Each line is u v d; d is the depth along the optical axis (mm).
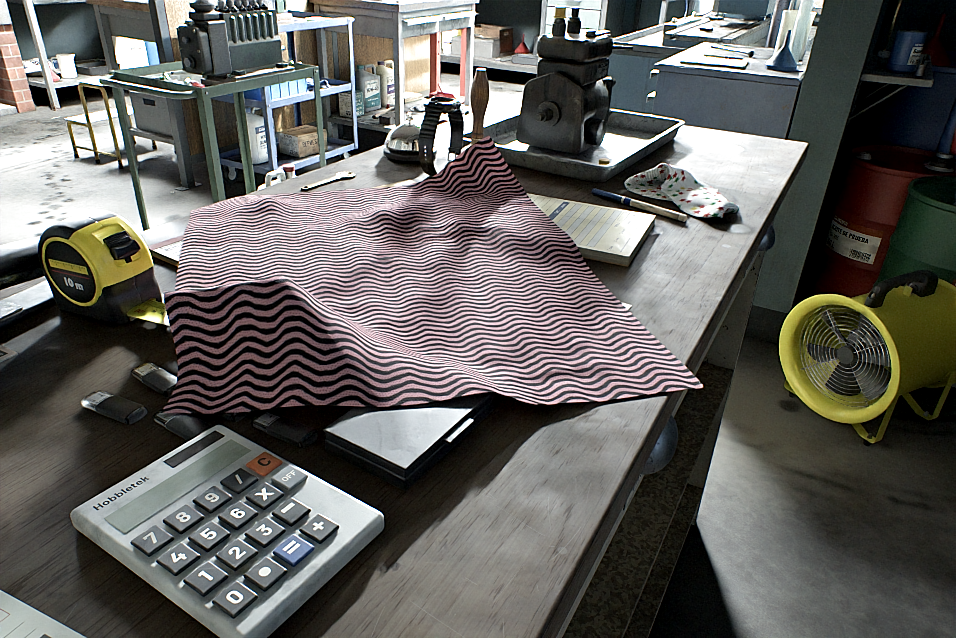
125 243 601
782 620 1509
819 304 2030
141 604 368
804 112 2199
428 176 1029
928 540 1732
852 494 1865
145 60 5773
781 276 2441
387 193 949
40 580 379
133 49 5648
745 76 2272
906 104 2762
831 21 2069
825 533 1737
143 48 5728
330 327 526
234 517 400
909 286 2054
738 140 1285
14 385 533
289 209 857
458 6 4500
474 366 572
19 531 408
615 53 3269
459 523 425
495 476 463
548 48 1105
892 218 2563
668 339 632
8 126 4724
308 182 983
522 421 517
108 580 380
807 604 1548
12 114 5005
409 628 360
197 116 3713
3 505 426
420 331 625
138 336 602
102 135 4636
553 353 599
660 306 689
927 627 1511
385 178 1012
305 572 371
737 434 2072
